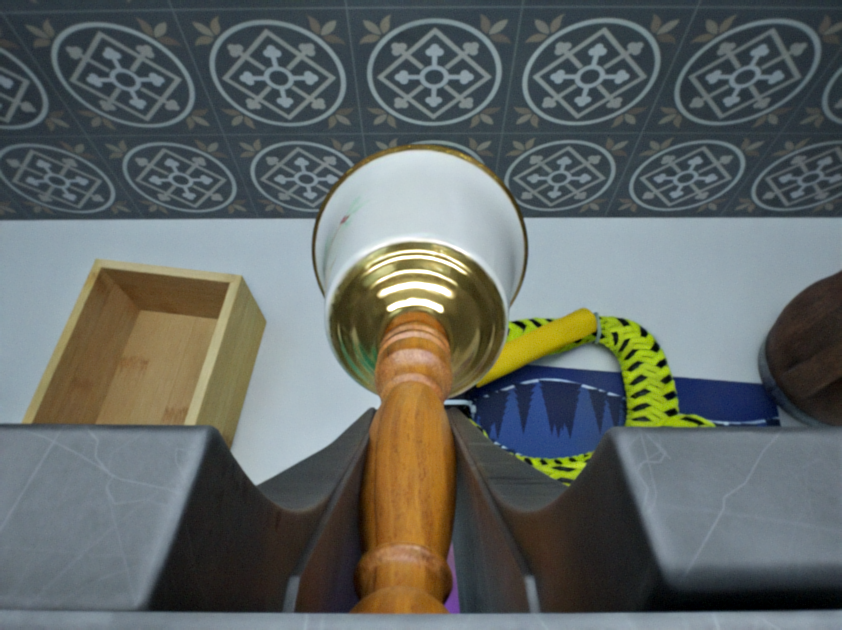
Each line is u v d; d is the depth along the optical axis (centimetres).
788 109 51.2
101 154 56.4
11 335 59.2
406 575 8.4
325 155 56.6
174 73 47.9
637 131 53.7
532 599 5.8
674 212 64.4
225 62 47.0
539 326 56.3
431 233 17.2
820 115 51.8
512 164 57.6
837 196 61.8
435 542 9.2
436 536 9.3
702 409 54.7
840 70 47.4
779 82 48.6
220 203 63.1
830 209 63.8
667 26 44.0
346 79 48.5
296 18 43.5
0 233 65.0
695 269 62.2
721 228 64.6
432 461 10.6
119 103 50.7
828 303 47.1
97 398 53.7
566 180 59.7
